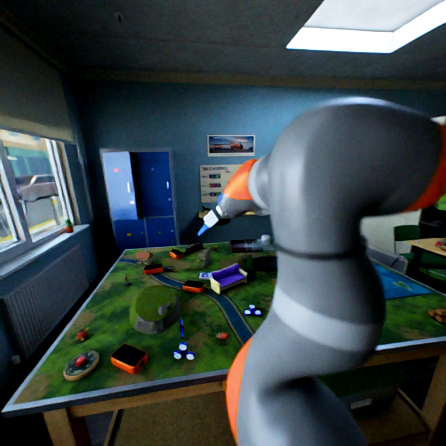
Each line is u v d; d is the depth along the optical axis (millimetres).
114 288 1188
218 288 1109
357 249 220
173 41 1984
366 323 230
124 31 1836
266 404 301
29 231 1810
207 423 1114
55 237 2112
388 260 3169
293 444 265
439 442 1199
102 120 2716
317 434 268
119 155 2366
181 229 3274
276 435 277
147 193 2615
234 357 744
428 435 1085
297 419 280
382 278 1230
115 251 3210
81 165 2653
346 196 206
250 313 952
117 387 650
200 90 2793
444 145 209
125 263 1499
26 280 1636
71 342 824
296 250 240
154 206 2671
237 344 798
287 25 1804
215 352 766
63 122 2133
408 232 2671
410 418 1128
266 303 1033
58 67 2083
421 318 916
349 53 2291
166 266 1443
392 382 1067
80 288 2359
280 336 277
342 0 1803
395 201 223
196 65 2460
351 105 204
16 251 1641
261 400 305
